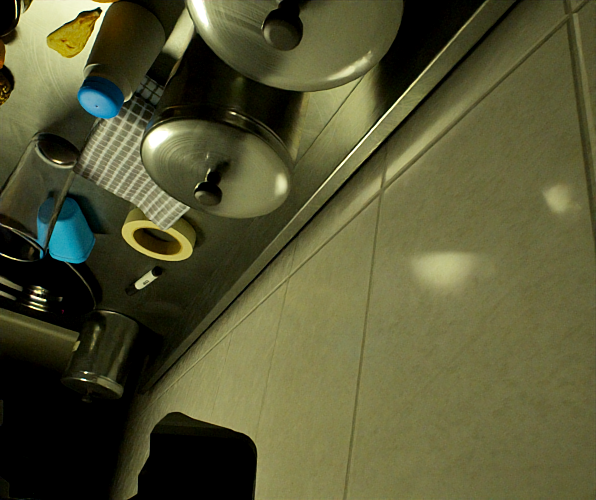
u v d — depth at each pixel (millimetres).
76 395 1952
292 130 470
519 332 262
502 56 372
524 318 262
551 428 225
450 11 409
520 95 335
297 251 646
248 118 428
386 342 376
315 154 619
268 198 485
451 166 381
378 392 361
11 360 1715
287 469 449
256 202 493
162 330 1261
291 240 687
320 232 593
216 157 450
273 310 649
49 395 2029
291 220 617
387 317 387
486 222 319
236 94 437
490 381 268
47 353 1581
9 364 1760
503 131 337
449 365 302
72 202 843
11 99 685
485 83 380
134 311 1195
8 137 752
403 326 363
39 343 1514
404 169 452
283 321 599
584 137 270
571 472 209
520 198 298
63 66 622
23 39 599
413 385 327
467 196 348
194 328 944
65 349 1517
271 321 640
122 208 852
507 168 320
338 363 433
